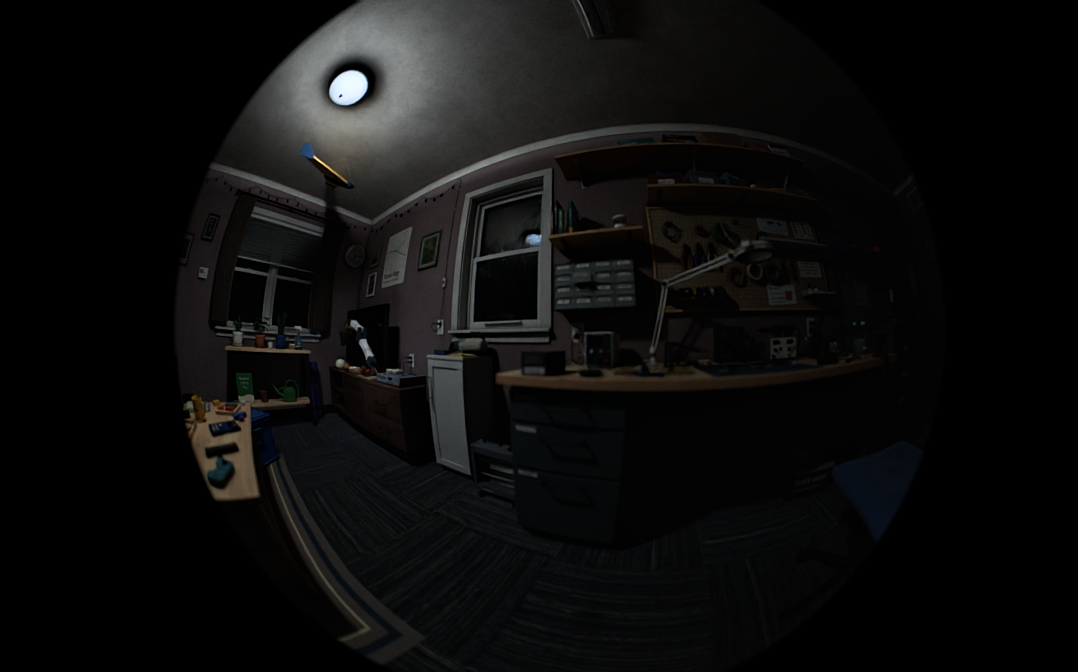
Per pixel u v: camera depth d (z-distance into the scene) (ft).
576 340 4.407
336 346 6.357
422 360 5.727
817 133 1.822
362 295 7.266
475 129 4.233
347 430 4.836
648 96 3.167
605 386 2.193
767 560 1.009
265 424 1.880
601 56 2.280
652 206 4.101
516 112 3.852
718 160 3.343
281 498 1.093
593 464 2.263
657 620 0.826
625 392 2.283
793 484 1.924
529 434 2.517
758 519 1.856
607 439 2.243
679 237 3.840
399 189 6.014
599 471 2.235
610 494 2.168
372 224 7.575
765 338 2.806
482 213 5.891
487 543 2.223
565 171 4.429
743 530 1.786
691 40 1.358
